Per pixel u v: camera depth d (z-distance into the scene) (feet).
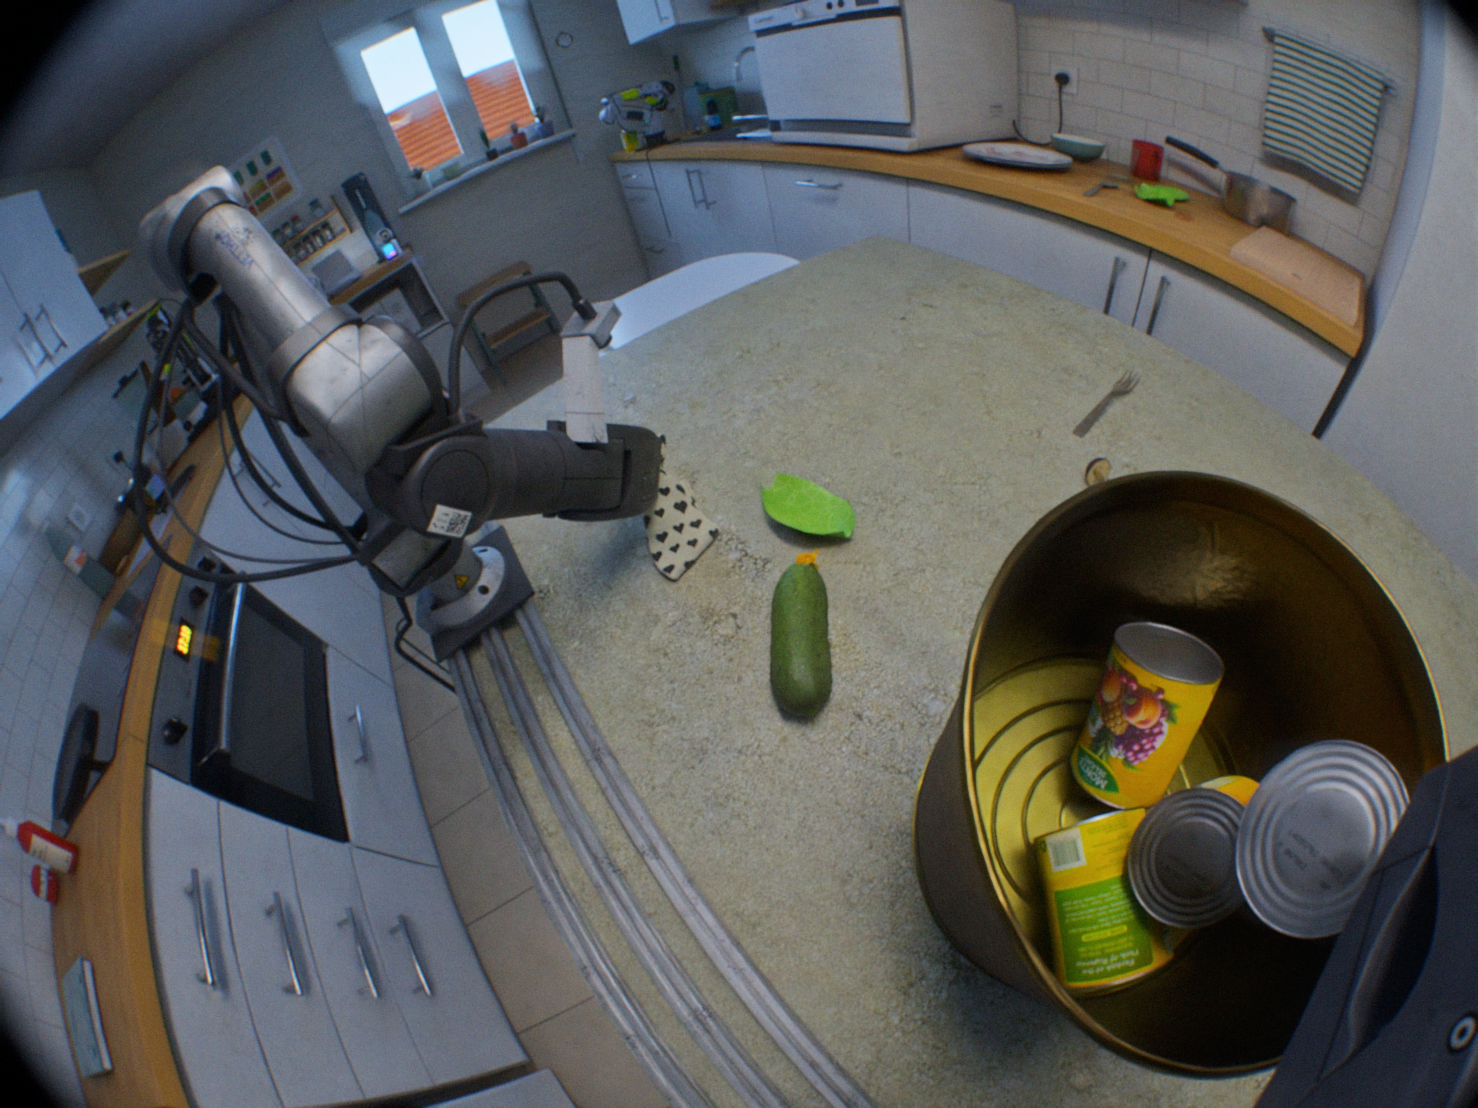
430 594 1.632
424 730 4.297
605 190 7.774
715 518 1.823
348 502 5.395
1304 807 0.370
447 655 1.573
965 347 2.222
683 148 5.087
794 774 1.261
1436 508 1.180
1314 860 0.328
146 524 0.617
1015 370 2.068
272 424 0.848
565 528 1.937
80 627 1.779
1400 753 0.399
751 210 4.980
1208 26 1.385
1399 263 0.917
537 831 1.232
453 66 4.606
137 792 1.019
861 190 3.625
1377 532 1.215
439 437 0.818
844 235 4.176
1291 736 0.718
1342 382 1.758
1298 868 0.343
